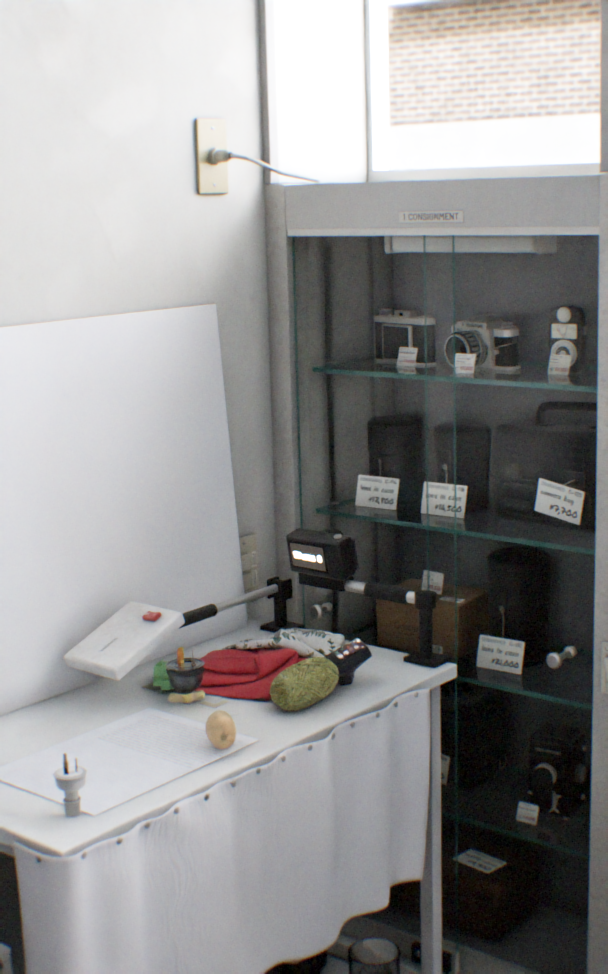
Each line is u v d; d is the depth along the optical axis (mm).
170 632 2060
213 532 2331
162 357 2232
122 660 1995
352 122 2540
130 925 1641
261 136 2372
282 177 2409
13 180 1982
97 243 2116
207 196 2287
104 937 1625
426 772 2115
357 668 2169
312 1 2421
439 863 2234
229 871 1793
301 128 2434
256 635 2349
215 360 2325
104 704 2042
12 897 2120
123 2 2104
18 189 1991
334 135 2505
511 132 5961
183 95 2221
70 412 2089
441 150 6198
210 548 2327
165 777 1771
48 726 1960
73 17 2033
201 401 2302
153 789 1739
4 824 1649
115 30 2098
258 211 2386
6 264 1989
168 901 1722
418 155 6278
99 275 2126
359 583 2244
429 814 2205
